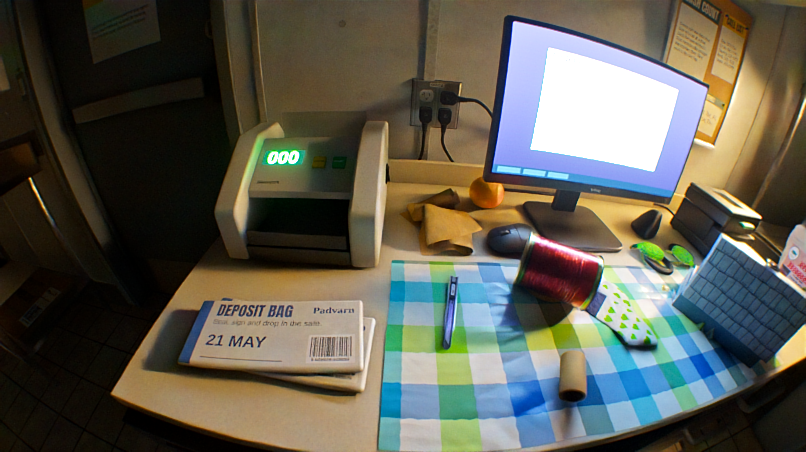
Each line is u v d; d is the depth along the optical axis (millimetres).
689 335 336
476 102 610
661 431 450
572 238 538
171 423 248
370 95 630
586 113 426
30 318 693
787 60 368
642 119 418
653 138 435
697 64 474
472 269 468
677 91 377
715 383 258
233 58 563
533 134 455
